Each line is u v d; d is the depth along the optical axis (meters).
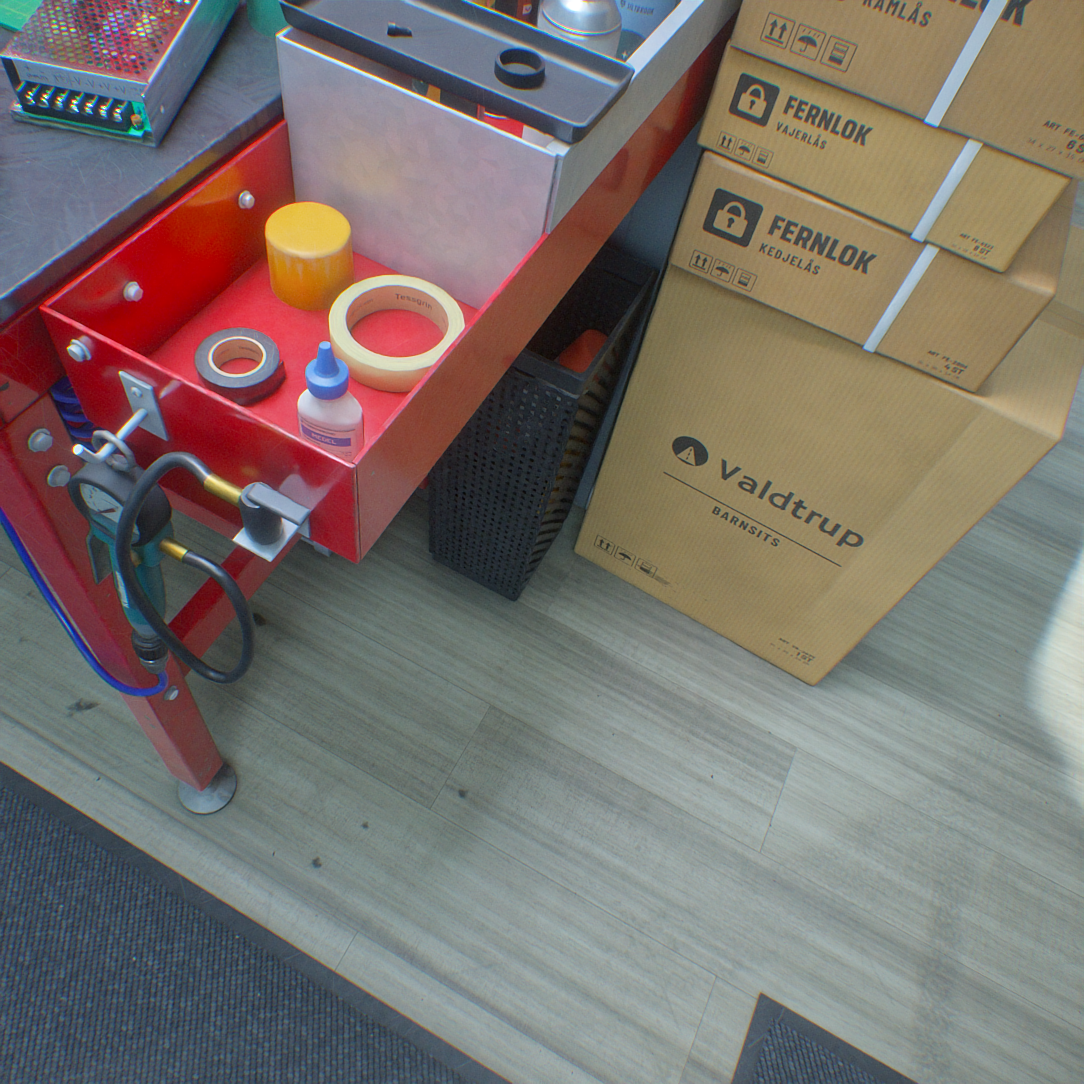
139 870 1.179
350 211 0.691
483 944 1.185
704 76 0.840
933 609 1.573
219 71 0.650
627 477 1.325
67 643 1.344
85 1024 1.076
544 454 1.128
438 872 1.228
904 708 1.457
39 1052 1.055
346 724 1.328
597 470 1.506
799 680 1.462
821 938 1.242
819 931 1.247
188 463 0.527
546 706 1.383
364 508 0.537
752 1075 1.136
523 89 0.599
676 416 1.184
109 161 0.580
